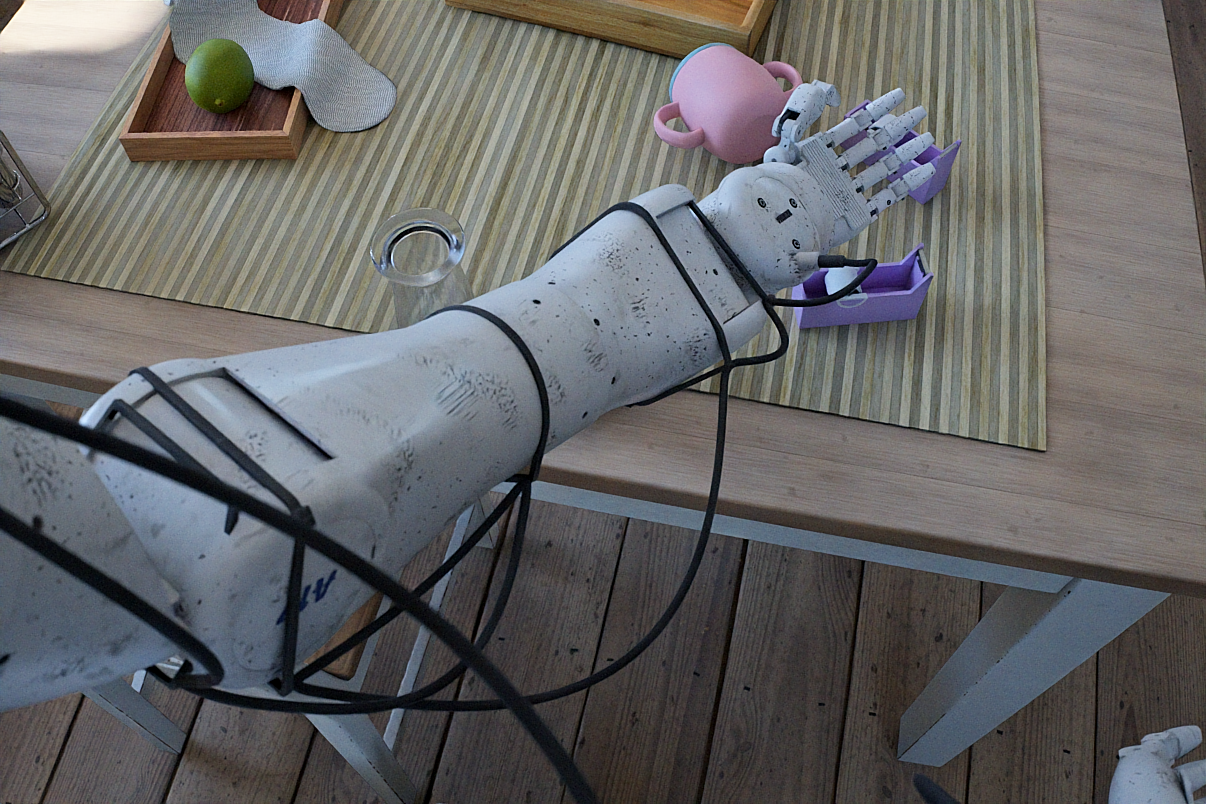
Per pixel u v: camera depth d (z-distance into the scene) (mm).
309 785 1342
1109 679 1402
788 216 610
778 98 833
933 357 790
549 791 1339
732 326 548
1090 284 828
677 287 533
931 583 1482
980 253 841
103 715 1386
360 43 981
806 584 1484
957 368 784
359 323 810
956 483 737
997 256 840
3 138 791
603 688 1409
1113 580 718
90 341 808
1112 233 856
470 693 1408
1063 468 742
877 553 815
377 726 1383
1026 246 845
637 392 524
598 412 495
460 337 434
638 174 887
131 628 279
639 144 906
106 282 835
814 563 1500
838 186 731
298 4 1001
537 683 1414
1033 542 713
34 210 882
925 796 299
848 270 779
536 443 454
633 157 898
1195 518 720
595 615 1465
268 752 1363
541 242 850
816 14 996
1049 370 786
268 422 355
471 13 1001
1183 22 2127
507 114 927
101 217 873
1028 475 740
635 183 882
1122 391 775
